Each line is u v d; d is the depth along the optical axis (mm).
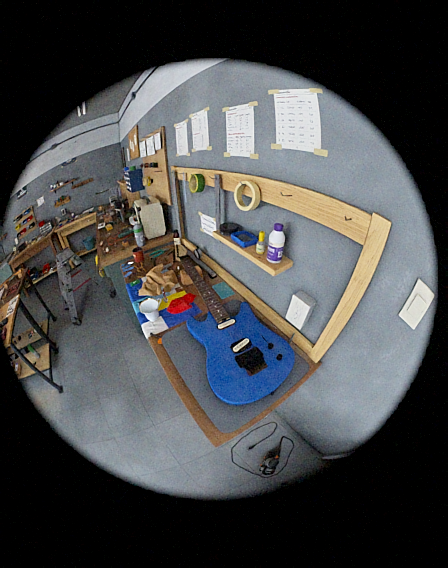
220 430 438
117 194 2875
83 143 1951
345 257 406
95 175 2482
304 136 339
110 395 1219
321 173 363
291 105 300
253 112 410
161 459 821
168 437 990
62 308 2022
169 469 752
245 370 559
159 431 1024
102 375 1363
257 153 499
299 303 559
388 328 326
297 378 558
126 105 1460
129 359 1531
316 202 396
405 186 177
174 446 931
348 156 274
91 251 3194
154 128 1042
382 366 348
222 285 968
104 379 1334
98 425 956
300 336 645
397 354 295
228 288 948
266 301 786
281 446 885
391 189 219
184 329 757
